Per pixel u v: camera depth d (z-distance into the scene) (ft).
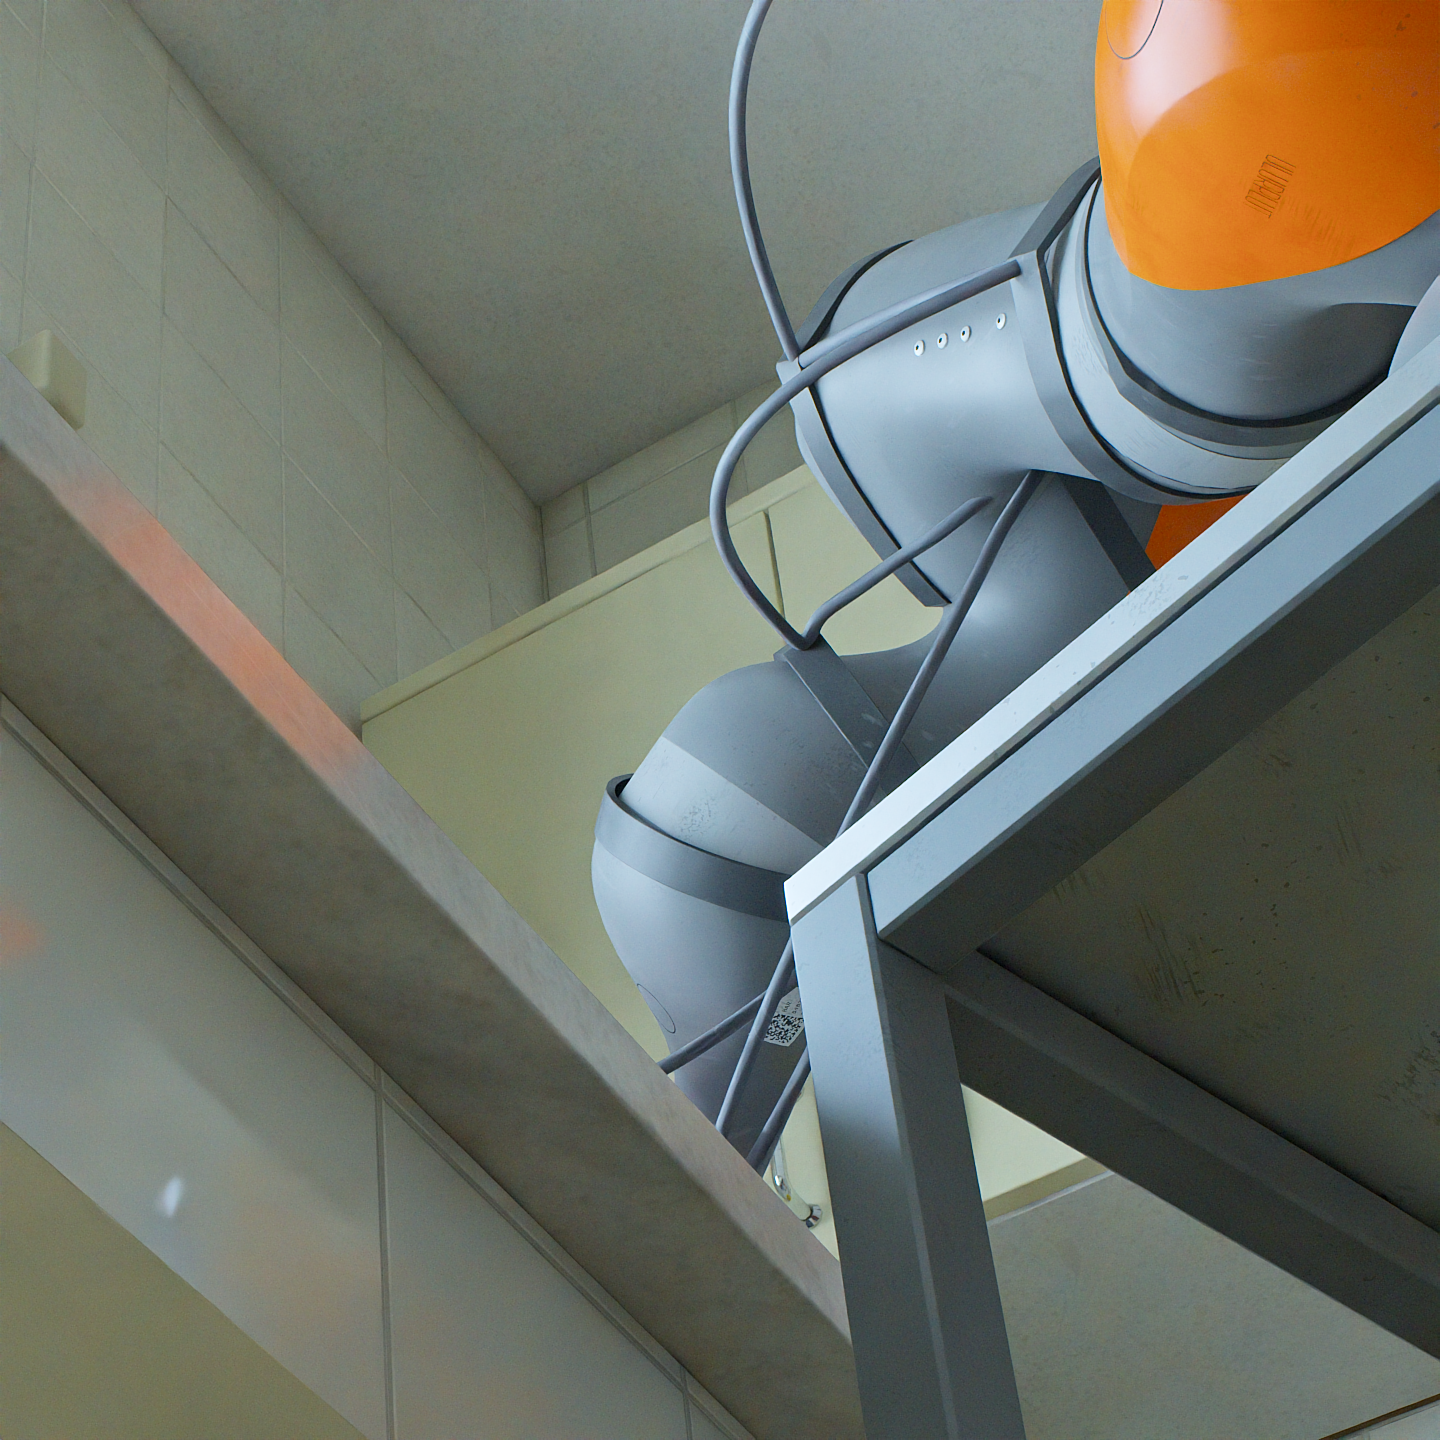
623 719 7.680
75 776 2.594
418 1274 2.761
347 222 9.472
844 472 4.894
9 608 2.494
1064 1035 2.910
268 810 2.648
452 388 9.889
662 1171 2.972
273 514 8.403
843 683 4.886
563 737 7.769
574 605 8.012
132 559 2.492
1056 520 4.801
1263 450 4.256
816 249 9.575
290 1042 2.729
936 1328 2.517
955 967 2.850
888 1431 2.509
